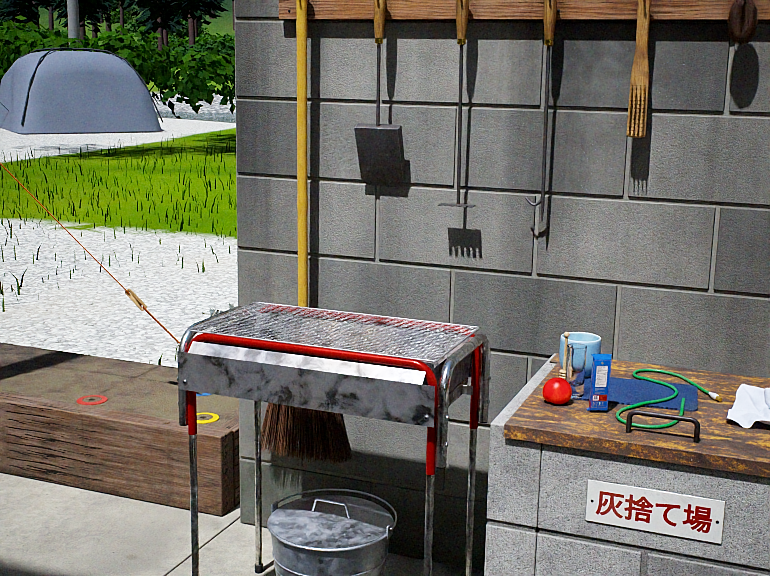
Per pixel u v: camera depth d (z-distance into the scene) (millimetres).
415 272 2541
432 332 2211
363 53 2485
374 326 2346
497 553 1990
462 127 2428
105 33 23045
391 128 2425
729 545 1820
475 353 2270
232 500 2963
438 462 2026
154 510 2953
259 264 2700
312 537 2205
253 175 2663
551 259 2408
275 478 2806
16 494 3044
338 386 2054
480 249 2468
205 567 2624
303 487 2779
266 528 2852
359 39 2482
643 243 2323
